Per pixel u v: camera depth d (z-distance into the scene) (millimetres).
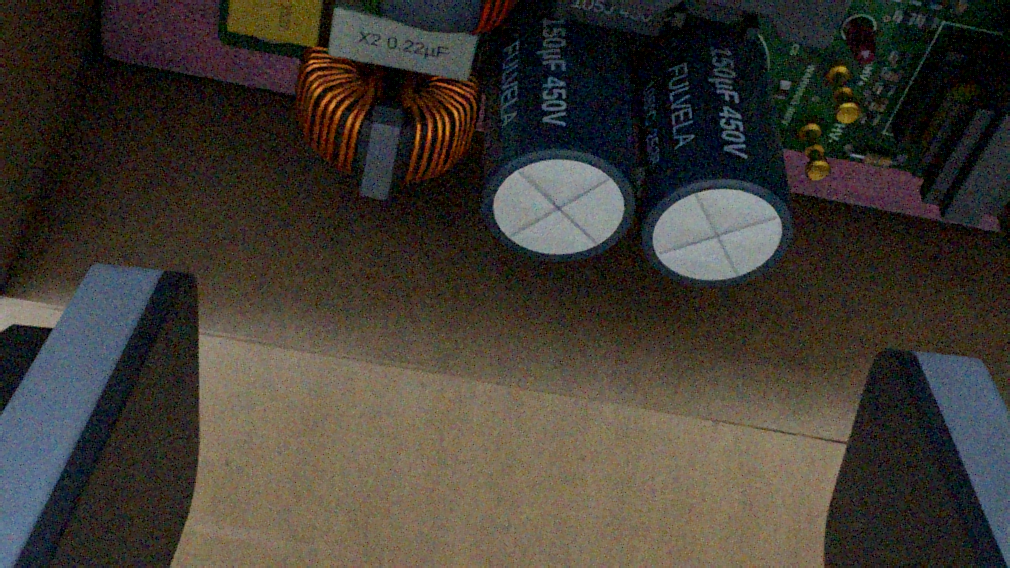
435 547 158
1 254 152
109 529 82
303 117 162
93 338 88
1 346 93
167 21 178
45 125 163
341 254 172
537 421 164
